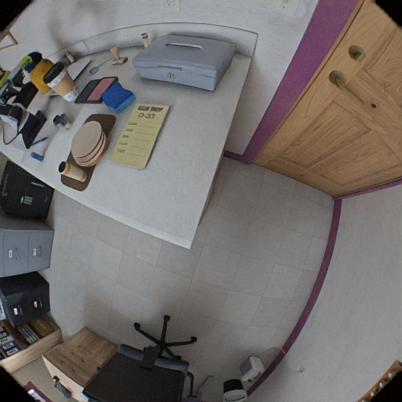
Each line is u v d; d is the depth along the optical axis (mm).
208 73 297
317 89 409
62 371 322
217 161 329
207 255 1176
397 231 457
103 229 1209
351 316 558
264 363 977
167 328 1073
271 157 1062
